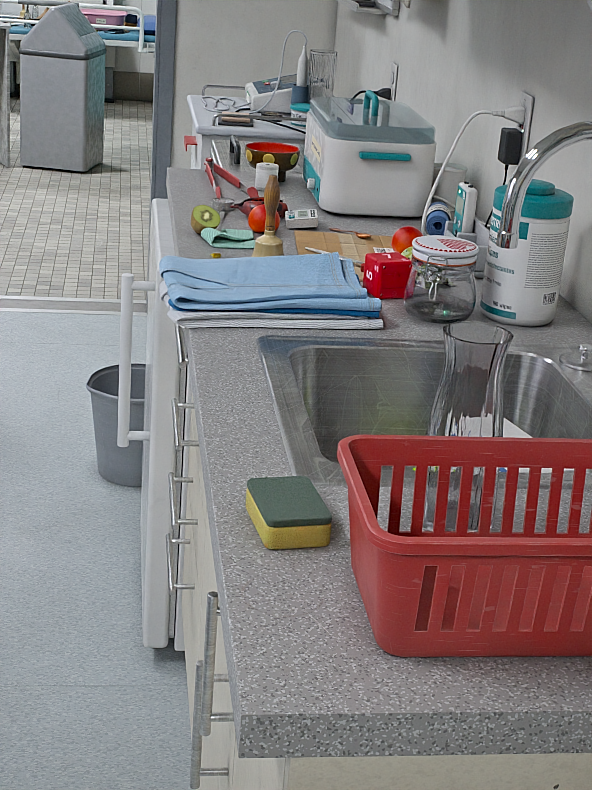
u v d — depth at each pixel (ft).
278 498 4.079
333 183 8.112
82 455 11.537
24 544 9.930
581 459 3.963
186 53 14.366
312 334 5.958
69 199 20.634
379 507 4.311
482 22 8.548
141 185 21.975
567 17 6.910
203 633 6.310
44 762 7.511
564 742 3.325
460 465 3.915
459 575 3.887
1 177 21.749
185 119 14.634
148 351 8.850
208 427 4.841
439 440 3.886
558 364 5.796
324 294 6.034
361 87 12.824
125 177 22.473
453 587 3.815
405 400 5.925
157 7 14.109
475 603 3.737
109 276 16.799
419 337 6.034
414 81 10.499
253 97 12.400
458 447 3.899
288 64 14.548
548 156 4.885
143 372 11.422
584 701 3.335
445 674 3.404
